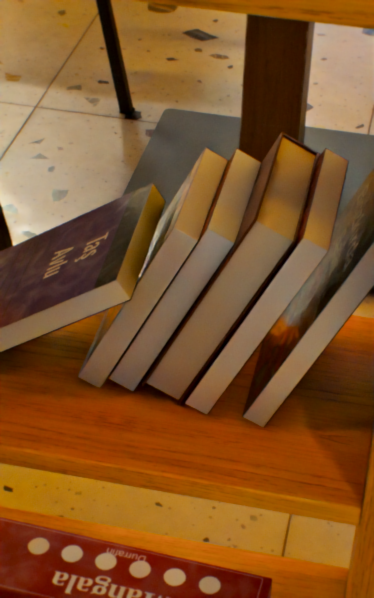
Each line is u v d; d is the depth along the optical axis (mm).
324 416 989
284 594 1260
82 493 1456
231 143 2083
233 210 921
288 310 1009
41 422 971
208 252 903
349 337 1071
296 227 891
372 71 2361
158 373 980
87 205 1950
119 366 990
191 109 2214
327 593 1263
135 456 945
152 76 2310
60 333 1060
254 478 931
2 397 993
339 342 1065
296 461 947
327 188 921
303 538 1413
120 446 953
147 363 982
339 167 951
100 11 2081
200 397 975
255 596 1193
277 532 1419
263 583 1207
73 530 1318
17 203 1947
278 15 686
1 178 2005
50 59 2350
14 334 952
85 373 998
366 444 965
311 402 1002
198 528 1419
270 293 898
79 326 1069
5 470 1481
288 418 986
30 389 1002
